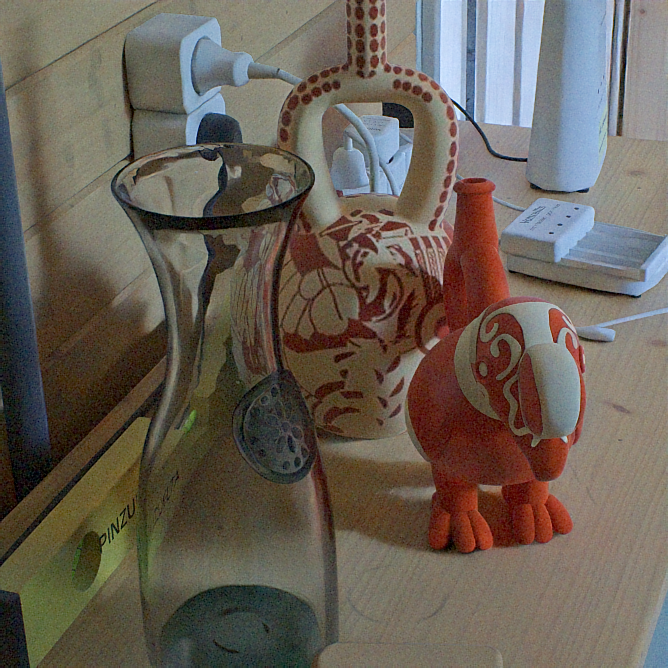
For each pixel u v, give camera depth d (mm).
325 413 998
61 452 1092
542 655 823
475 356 810
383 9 918
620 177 1406
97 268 1103
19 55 969
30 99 988
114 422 1046
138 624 854
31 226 1017
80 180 1062
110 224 1111
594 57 1334
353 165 1297
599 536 917
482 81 2860
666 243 1211
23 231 1003
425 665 773
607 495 954
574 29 1304
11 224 925
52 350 1060
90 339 1107
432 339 962
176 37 1081
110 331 1134
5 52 954
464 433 851
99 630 851
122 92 1100
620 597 865
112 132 1094
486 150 1474
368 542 917
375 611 859
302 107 942
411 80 936
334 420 1000
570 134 1345
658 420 1031
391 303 950
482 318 815
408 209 974
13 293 942
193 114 1110
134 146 1124
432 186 962
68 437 1098
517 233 1216
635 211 1338
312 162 959
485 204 888
